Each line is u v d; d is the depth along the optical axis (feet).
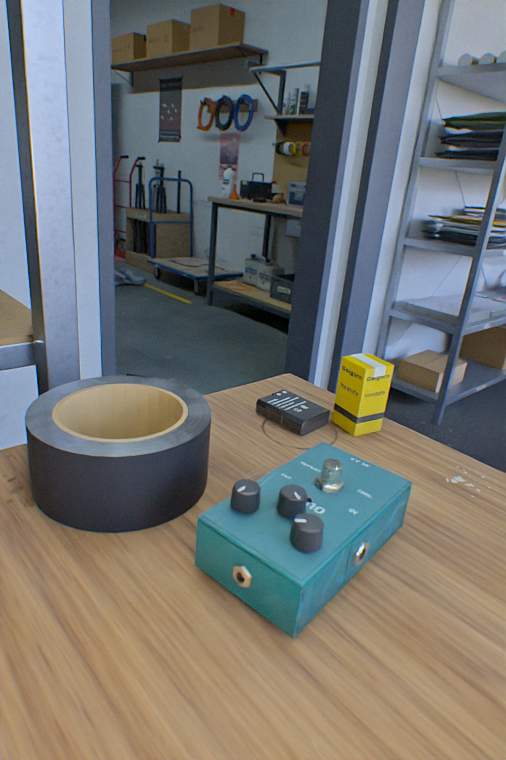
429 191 8.393
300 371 7.984
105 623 0.754
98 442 0.912
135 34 16.421
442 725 0.656
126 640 0.731
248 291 13.502
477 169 7.321
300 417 1.350
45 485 0.935
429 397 8.340
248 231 15.633
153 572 0.856
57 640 0.721
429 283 9.425
